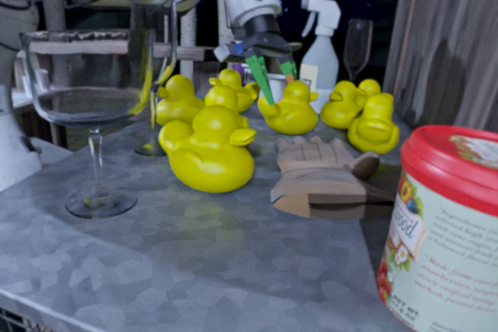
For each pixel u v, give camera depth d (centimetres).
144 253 26.4
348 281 24.0
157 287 23.0
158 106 54.8
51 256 25.3
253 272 24.8
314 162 38.7
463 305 16.9
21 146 66.0
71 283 22.8
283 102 55.7
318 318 20.8
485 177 14.2
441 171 15.8
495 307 16.2
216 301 22.0
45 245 26.5
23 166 64.9
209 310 21.3
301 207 31.4
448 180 15.5
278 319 20.7
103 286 22.7
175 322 20.2
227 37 287.3
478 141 19.7
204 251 27.0
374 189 31.9
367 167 38.4
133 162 43.4
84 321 19.8
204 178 33.4
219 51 56.8
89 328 19.5
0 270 23.3
